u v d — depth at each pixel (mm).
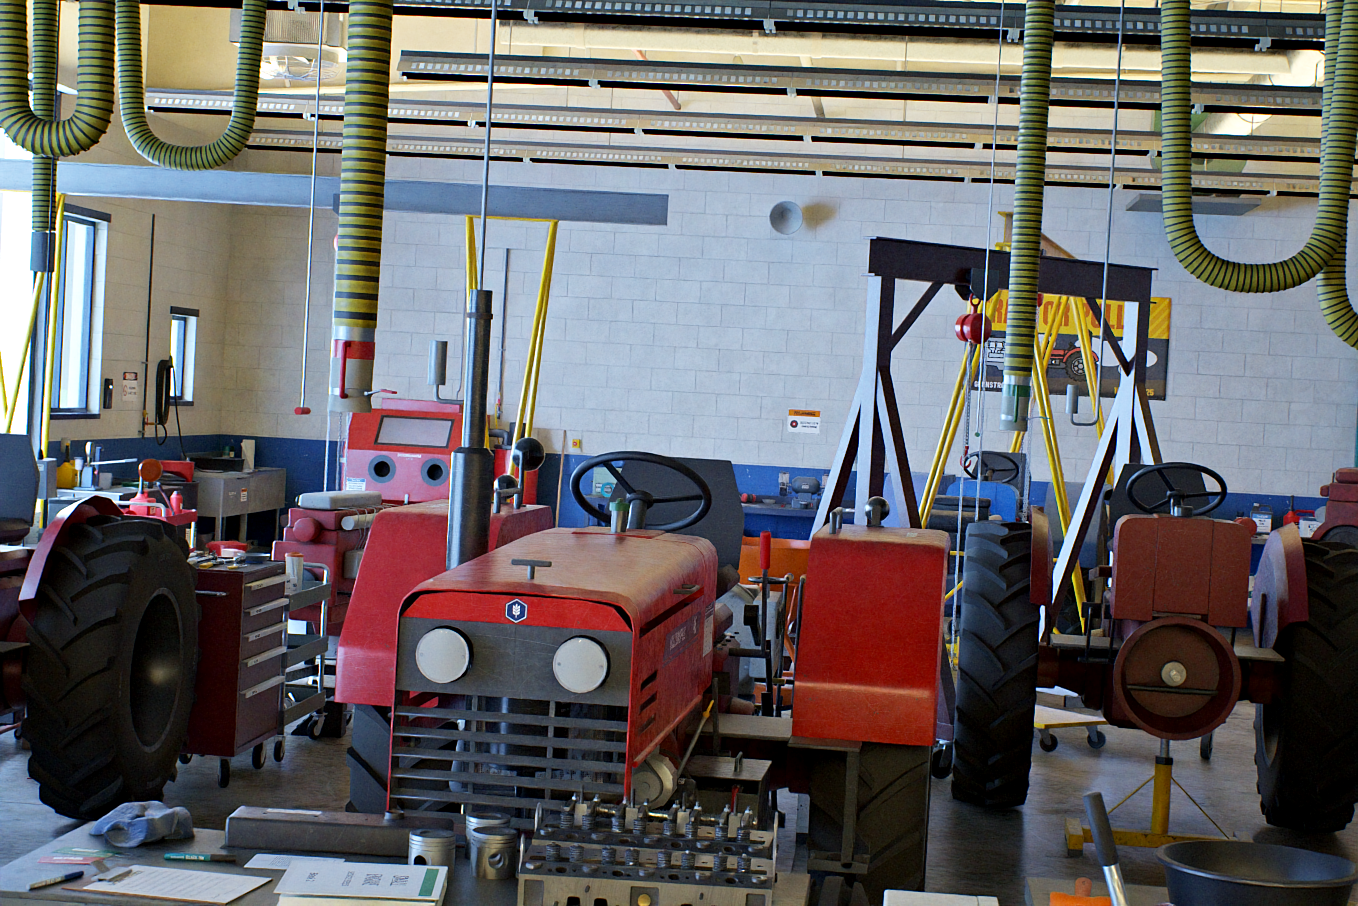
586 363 20737
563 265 20736
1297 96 13559
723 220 20587
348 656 6725
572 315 20739
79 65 7631
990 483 16188
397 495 20261
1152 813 9481
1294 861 4633
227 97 16673
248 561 10216
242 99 11440
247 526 21075
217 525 18753
